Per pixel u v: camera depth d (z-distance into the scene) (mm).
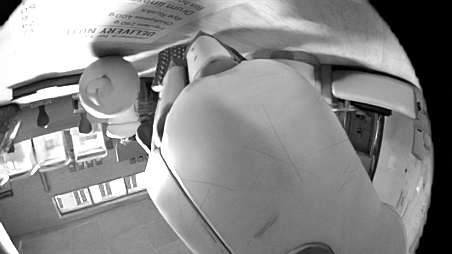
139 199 3368
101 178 2794
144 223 2701
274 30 85
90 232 2373
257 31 92
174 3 58
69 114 364
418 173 548
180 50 133
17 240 1707
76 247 2002
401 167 1011
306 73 130
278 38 98
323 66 135
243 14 69
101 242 2196
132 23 74
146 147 104
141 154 455
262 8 59
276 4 52
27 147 381
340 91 128
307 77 132
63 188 2386
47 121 271
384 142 1227
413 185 626
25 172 364
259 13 65
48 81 141
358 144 5484
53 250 1821
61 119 354
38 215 2127
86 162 2452
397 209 1031
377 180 1384
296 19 62
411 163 708
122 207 3125
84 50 98
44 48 65
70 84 162
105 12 54
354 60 89
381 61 58
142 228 2579
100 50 109
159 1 55
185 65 80
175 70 71
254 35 100
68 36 65
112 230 2482
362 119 4958
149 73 259
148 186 59
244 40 113
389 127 1114
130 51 130
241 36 105
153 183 55
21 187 1857
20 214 1870
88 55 113
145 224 2674
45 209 2211
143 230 2534
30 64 77
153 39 107
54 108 333
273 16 65
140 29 85
